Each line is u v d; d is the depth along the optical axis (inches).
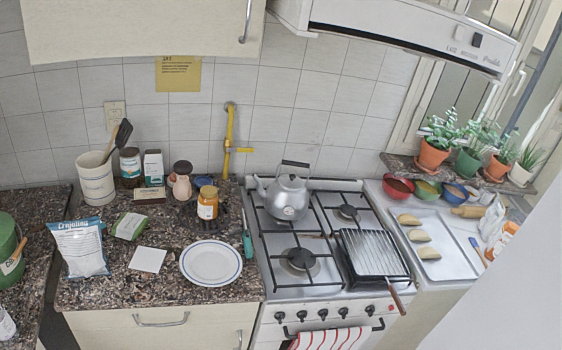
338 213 53.50
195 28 27.17
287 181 47.12
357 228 52.04
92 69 38.55
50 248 43.19
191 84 42.47
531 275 27.48
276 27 37.43
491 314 33.03
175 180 50.48
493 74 27.41
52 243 43.75
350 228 48.59
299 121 48.84
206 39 28.15
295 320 46.31
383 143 53.02
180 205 49.04
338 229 51.38
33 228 44.94
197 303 39.98
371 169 57.19
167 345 48.90
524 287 28.42
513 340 29.87
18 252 35.95
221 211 47.90
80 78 39.15
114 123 44.87
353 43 39.52
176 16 26.04
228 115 45.48
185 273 40.67
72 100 41.31
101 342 46.20
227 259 43.18
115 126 45.35
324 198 55.84
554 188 23.82
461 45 24.19
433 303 50.29
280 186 47.13
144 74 40.42
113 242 43.63
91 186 44.87
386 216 52.66
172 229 45.91
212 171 54.32
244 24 27.35
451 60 26.30
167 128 47.29
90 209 47.18
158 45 27.97
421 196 55.37
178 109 45.19
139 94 42.53
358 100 46.58
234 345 51.34
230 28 27.54
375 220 53.84
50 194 49.93
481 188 58.40
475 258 49.01
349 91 45.35
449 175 53.06
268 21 36.73
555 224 24.22
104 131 45.95
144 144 48.76
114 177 52.14
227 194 51.49
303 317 43.92
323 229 49.09
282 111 47.28
